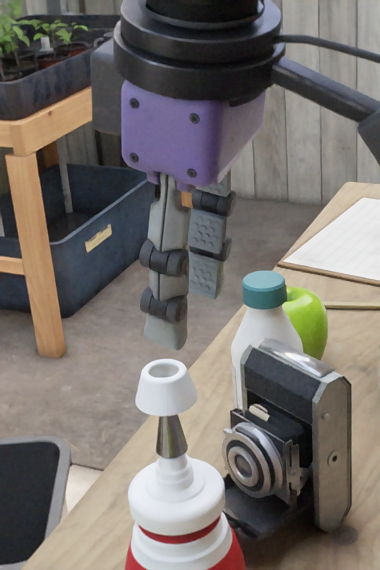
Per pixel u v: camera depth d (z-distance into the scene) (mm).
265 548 625
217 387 813
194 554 523
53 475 1440
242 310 941
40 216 2480
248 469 606
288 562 611
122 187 3345
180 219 387
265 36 346
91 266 2943
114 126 389
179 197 387
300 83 350
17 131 2364
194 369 843
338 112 349
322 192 3557
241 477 615
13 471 1440
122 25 355
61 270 2790
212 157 361
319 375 588
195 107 349
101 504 680
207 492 522
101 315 2879
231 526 603
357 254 1033
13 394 2495
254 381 626
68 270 2813
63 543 644
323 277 997
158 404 489
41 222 2487
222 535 535
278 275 689
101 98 384
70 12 3608
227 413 775
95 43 2921
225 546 534
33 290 2576
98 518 666
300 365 601
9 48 2451
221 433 749
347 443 617
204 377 829
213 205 436
